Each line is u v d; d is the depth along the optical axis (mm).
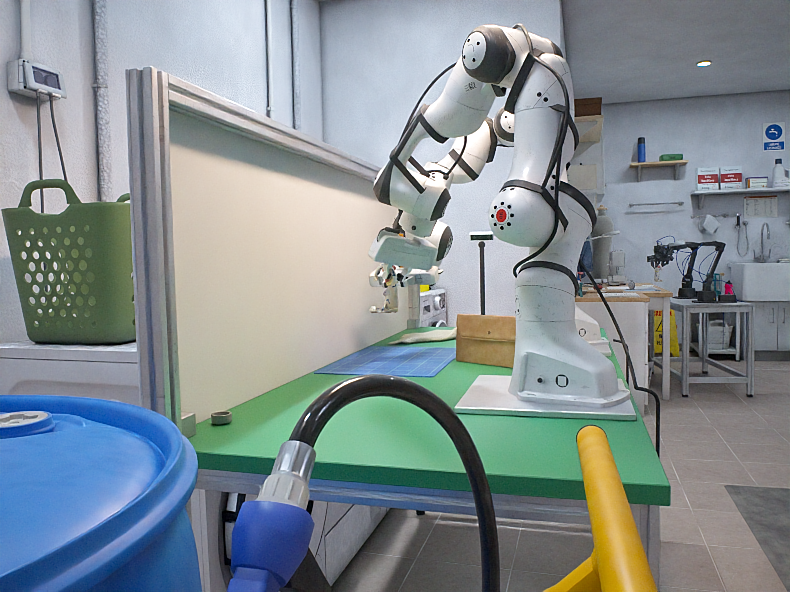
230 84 2749
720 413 3866
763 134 5998
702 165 6181
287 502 353
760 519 2305
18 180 1694
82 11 1914
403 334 2229
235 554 335
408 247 1595
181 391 1016
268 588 324
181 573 372
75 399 574
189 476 390
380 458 852
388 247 1561
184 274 1027
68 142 1865
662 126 6268
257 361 1264
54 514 317
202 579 1287
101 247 1356
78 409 566
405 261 1613
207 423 1057
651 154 6316
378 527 2364
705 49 4701
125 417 533
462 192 3524
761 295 5546
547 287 1122
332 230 1668
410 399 510
